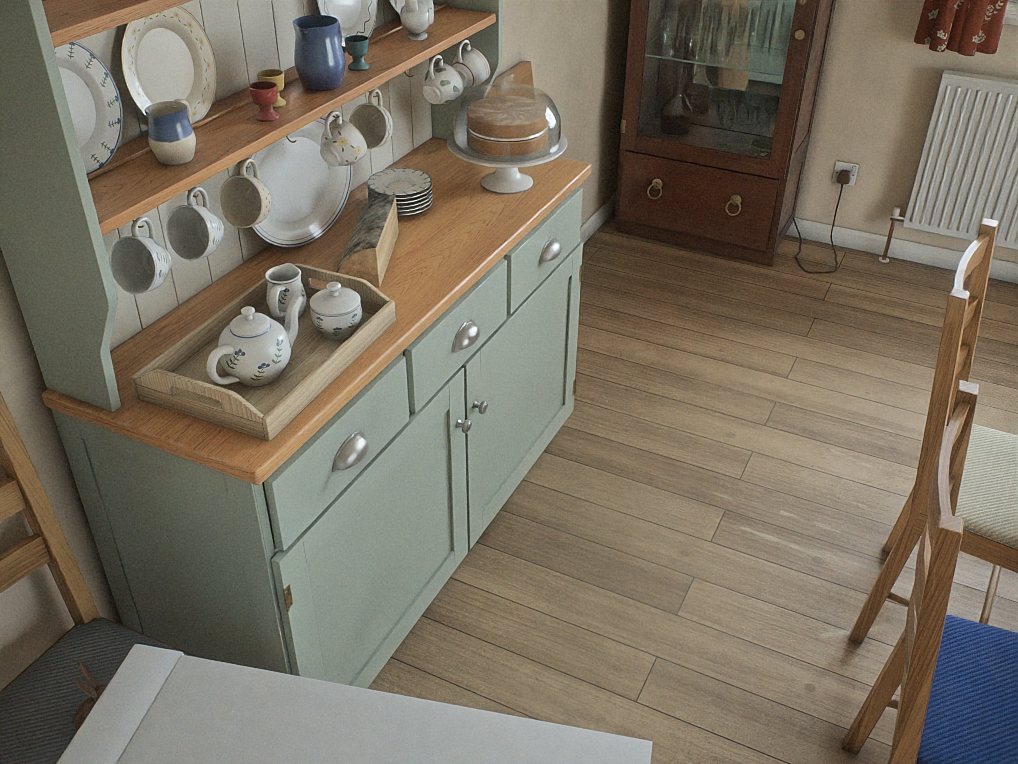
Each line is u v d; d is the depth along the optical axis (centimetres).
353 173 230.5
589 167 245.4
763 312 354.1
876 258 388.2
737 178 362.7
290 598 169.5
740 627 236.0
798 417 303.7
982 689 167.2
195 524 168.1
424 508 213.0
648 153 373.3
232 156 163.1
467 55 229.9
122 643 173.7
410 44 212.5
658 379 319.6
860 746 206.4
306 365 171.6
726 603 242.1
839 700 219.2
